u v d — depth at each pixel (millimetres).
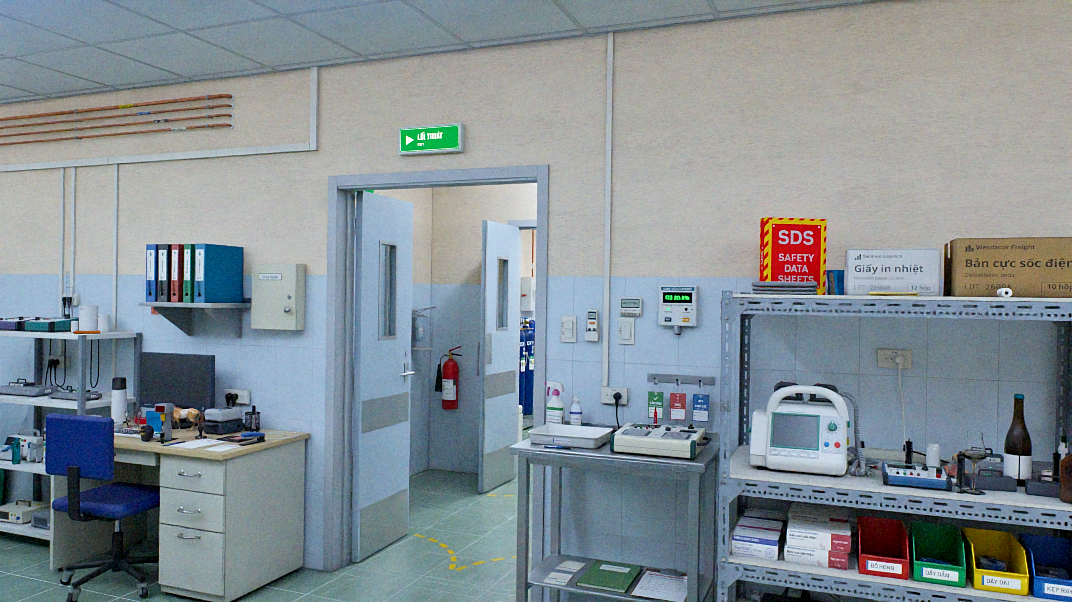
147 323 4642
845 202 3198
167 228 4584
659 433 3099
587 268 3614
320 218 4176
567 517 3649
